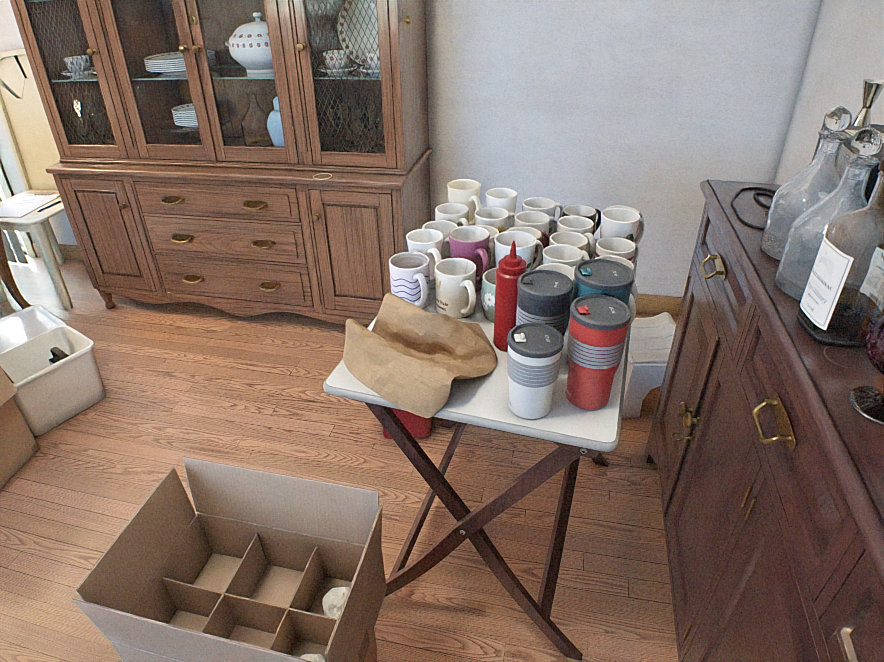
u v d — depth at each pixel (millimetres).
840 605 579
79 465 1806
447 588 1437
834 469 594
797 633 664
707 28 1908
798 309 841
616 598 1401
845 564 581
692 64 1978
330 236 2163
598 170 2251
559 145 2233
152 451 1859
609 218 1316
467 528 1113
